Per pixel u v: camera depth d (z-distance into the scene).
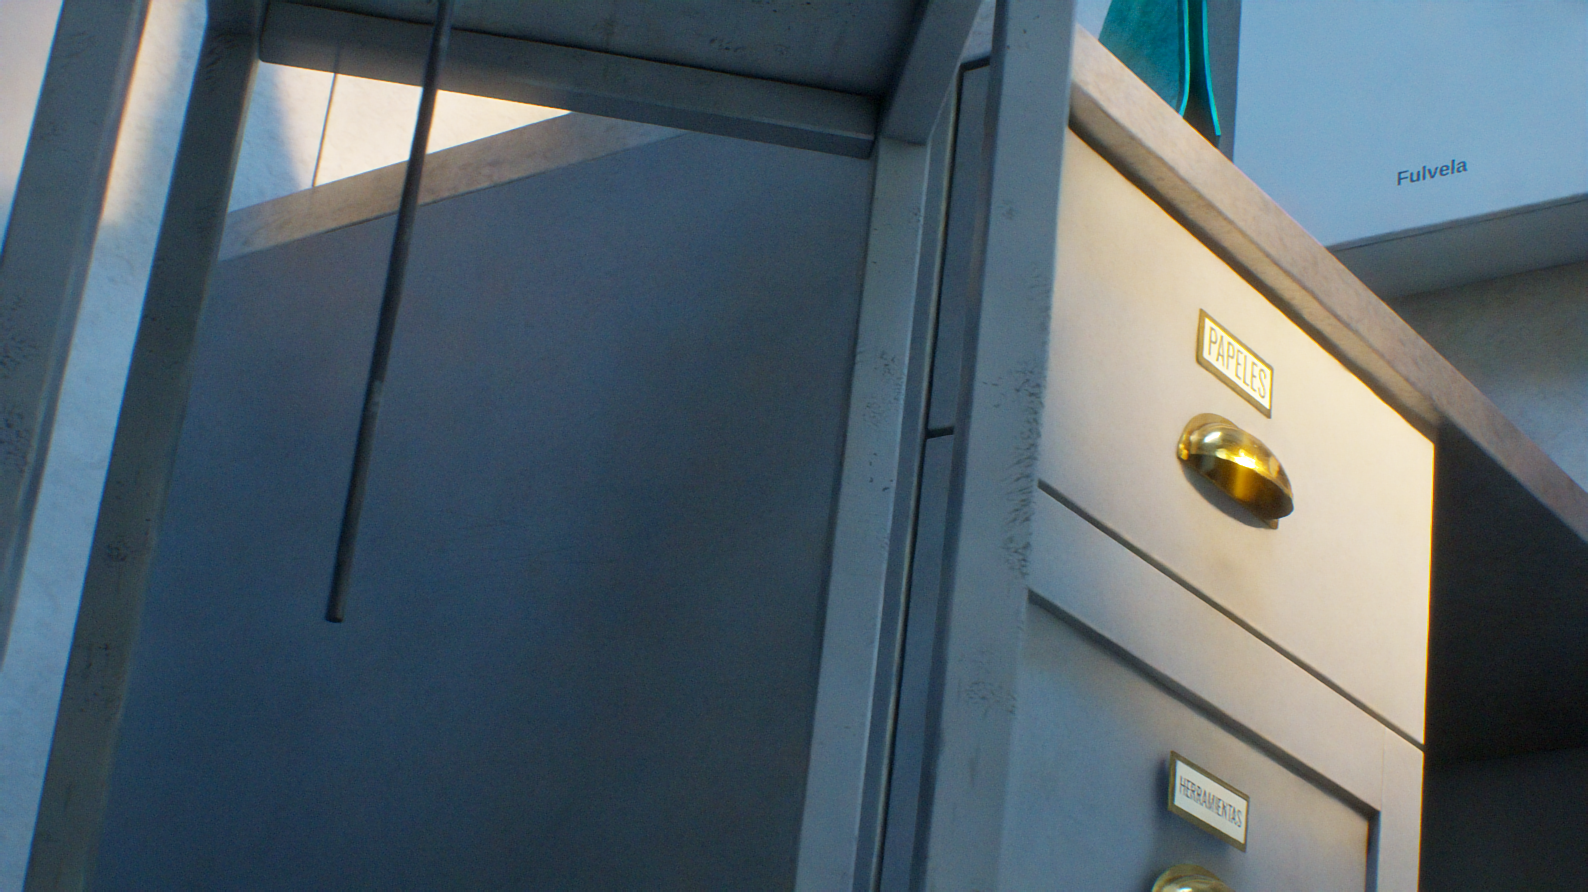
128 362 1.687
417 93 1.920
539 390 1.517
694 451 1.435
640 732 1.386
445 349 1.573
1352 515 1.656
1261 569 1.558
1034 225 0.959
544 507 1.482
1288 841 1.555
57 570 1.622
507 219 1.583
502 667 1.456
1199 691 1.486
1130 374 1.478
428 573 1.514
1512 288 2.490
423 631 1.499
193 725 1.578
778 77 1.340
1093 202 1.475
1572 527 1.867
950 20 1.236
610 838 1.372
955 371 1.360
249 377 1.664
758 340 1.438
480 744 1.445
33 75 1.548
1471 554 1.922
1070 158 1.464
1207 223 1.552
